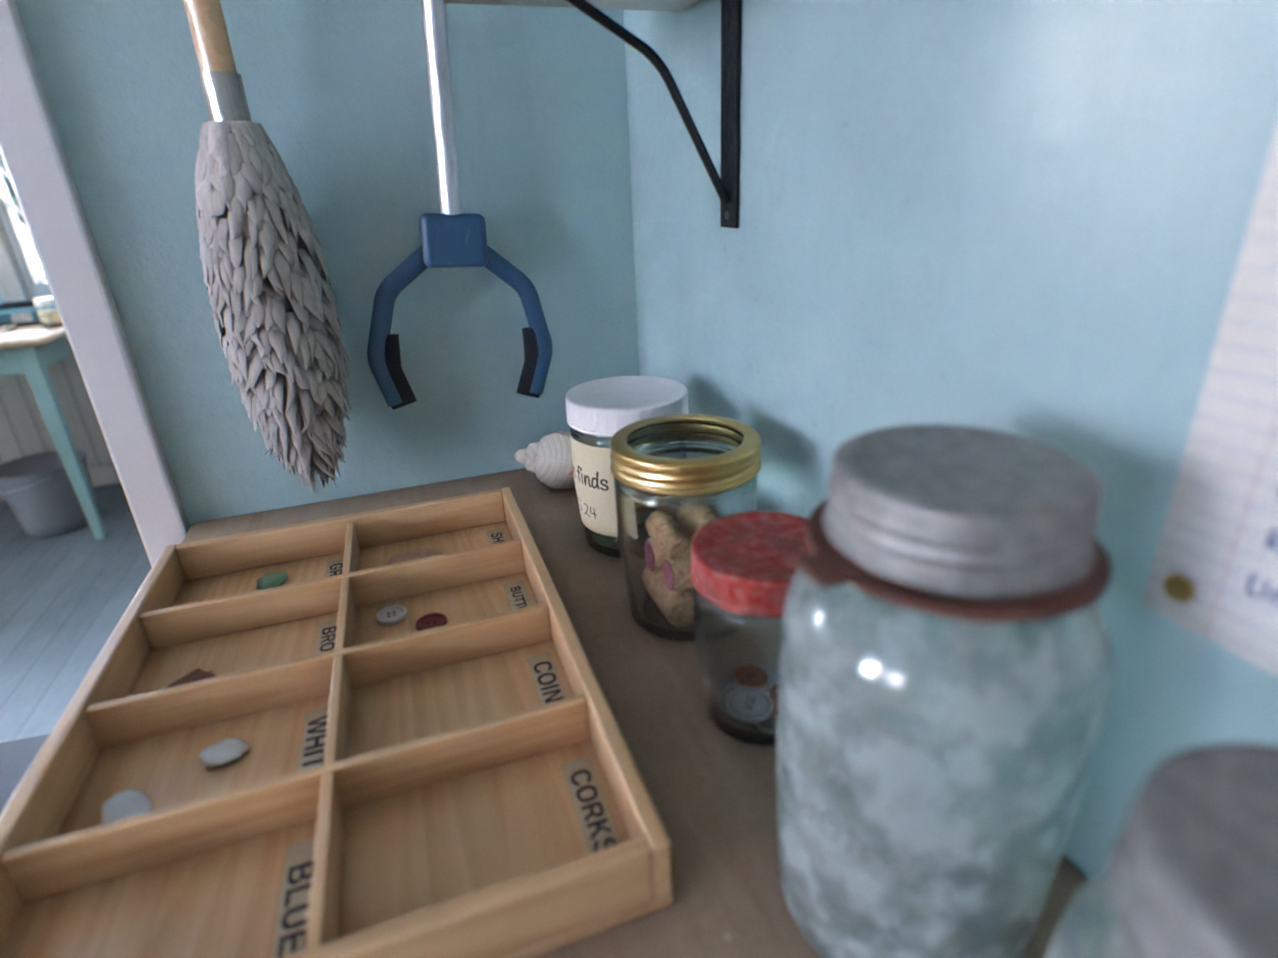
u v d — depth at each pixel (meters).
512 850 0.286
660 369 0.646
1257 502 0.195
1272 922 0.118
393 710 0.367
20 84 0.463
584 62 0.589
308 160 0.547
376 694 0.379
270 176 0.483
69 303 0.514
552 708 0.328
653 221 0.600
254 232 0.479
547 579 0.431
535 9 0.563
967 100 0.268
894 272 0.323
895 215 0.316
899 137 0.306
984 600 0.178
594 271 0.655
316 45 0.523
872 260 0.336
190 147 0.519
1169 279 0.209
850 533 0.196
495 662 0.401
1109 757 0.257
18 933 0.262
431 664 0.396
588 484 0.498
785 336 0.425
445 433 0.661
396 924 0.231
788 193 0.396
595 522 0.511
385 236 0.584
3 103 0.464
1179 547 0.218
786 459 0.449
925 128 0.290
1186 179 0.200
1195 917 0.120
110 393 0.543
